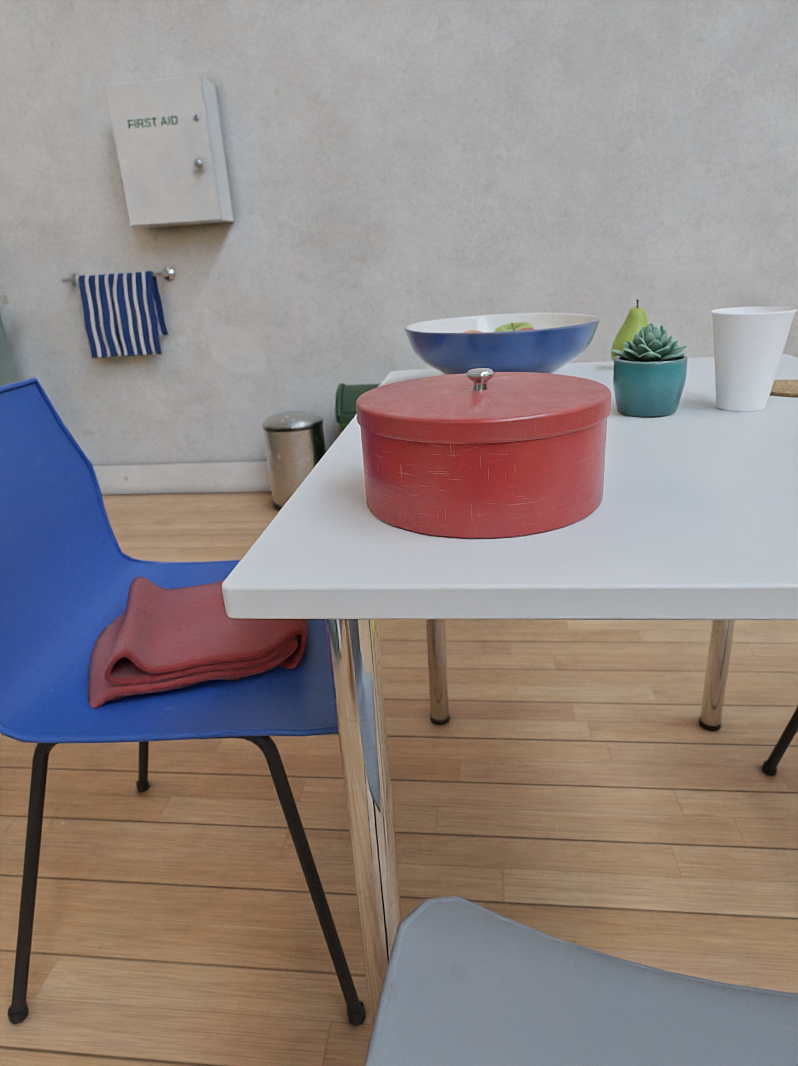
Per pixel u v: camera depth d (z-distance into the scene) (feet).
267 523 8.733
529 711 4.812
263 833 3.911
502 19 7.576
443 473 1.528
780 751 4.016
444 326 3.667
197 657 2.710
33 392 3.174
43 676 2.779
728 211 8.033
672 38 7.470
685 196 8.025
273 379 9.406
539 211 8.256
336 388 9.355
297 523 1.742
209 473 9.990
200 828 3.975
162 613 3.114
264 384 9.447
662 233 8.198
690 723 4.588
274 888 3.558
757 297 8.345
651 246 8.264
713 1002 1.489
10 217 8.979
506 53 7.691
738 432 2.316
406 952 1.540
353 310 8.938
